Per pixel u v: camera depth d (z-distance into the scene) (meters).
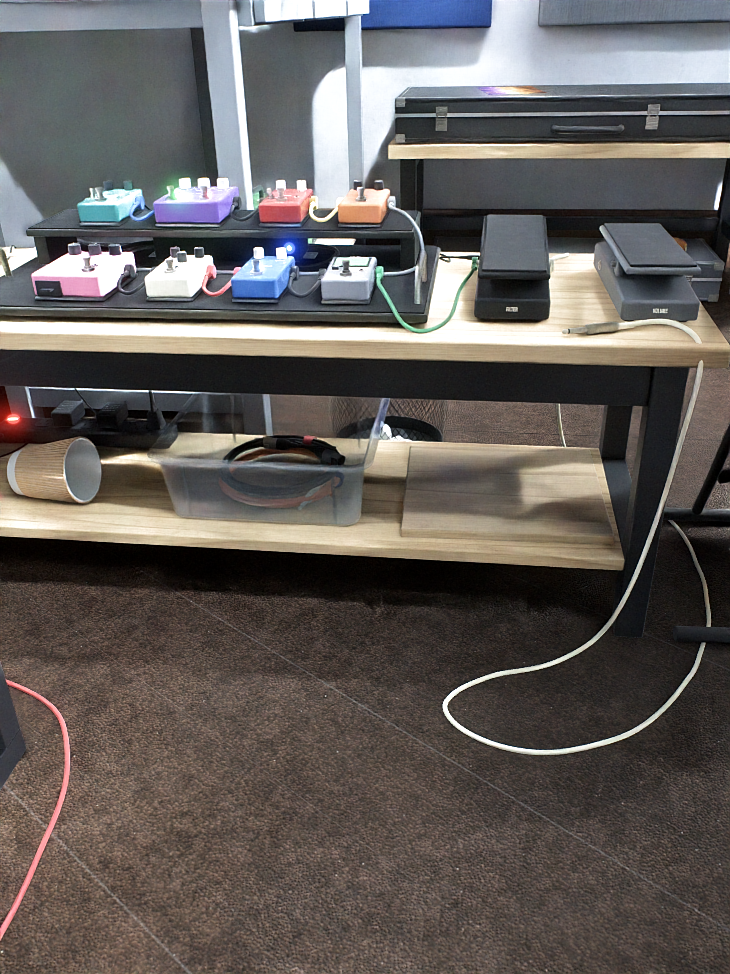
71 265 1.125
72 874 0.909
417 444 1.488
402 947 0.830
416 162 2.523
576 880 0.889
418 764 1.030
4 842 0.946
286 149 2.887
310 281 1.164
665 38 2.587
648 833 0.937
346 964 0.817
